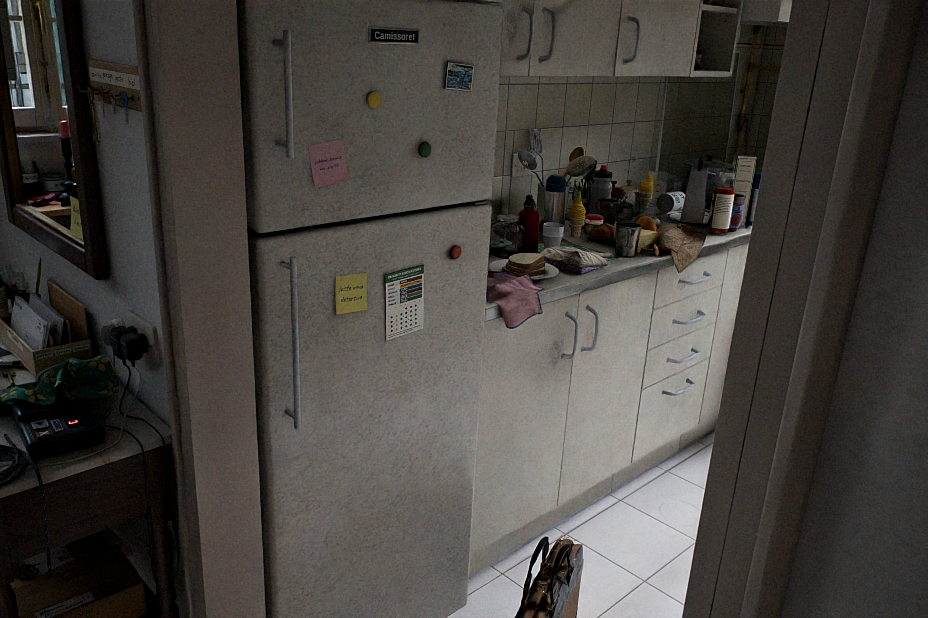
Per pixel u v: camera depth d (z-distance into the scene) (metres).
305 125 1.357
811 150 0.502
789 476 0.549
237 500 1.481
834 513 0.553
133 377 1.565
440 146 1.590
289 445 1.532
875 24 0.451
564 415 2.292
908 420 0.504
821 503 0.558
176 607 1.589
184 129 1.209
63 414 1.412
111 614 1.540
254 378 1.475
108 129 1.393
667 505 2.713
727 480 0.597
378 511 1.769
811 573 0.575
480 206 1.728
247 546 1.530
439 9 1.490
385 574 1.848
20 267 2.024
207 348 1.345
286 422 1.511
